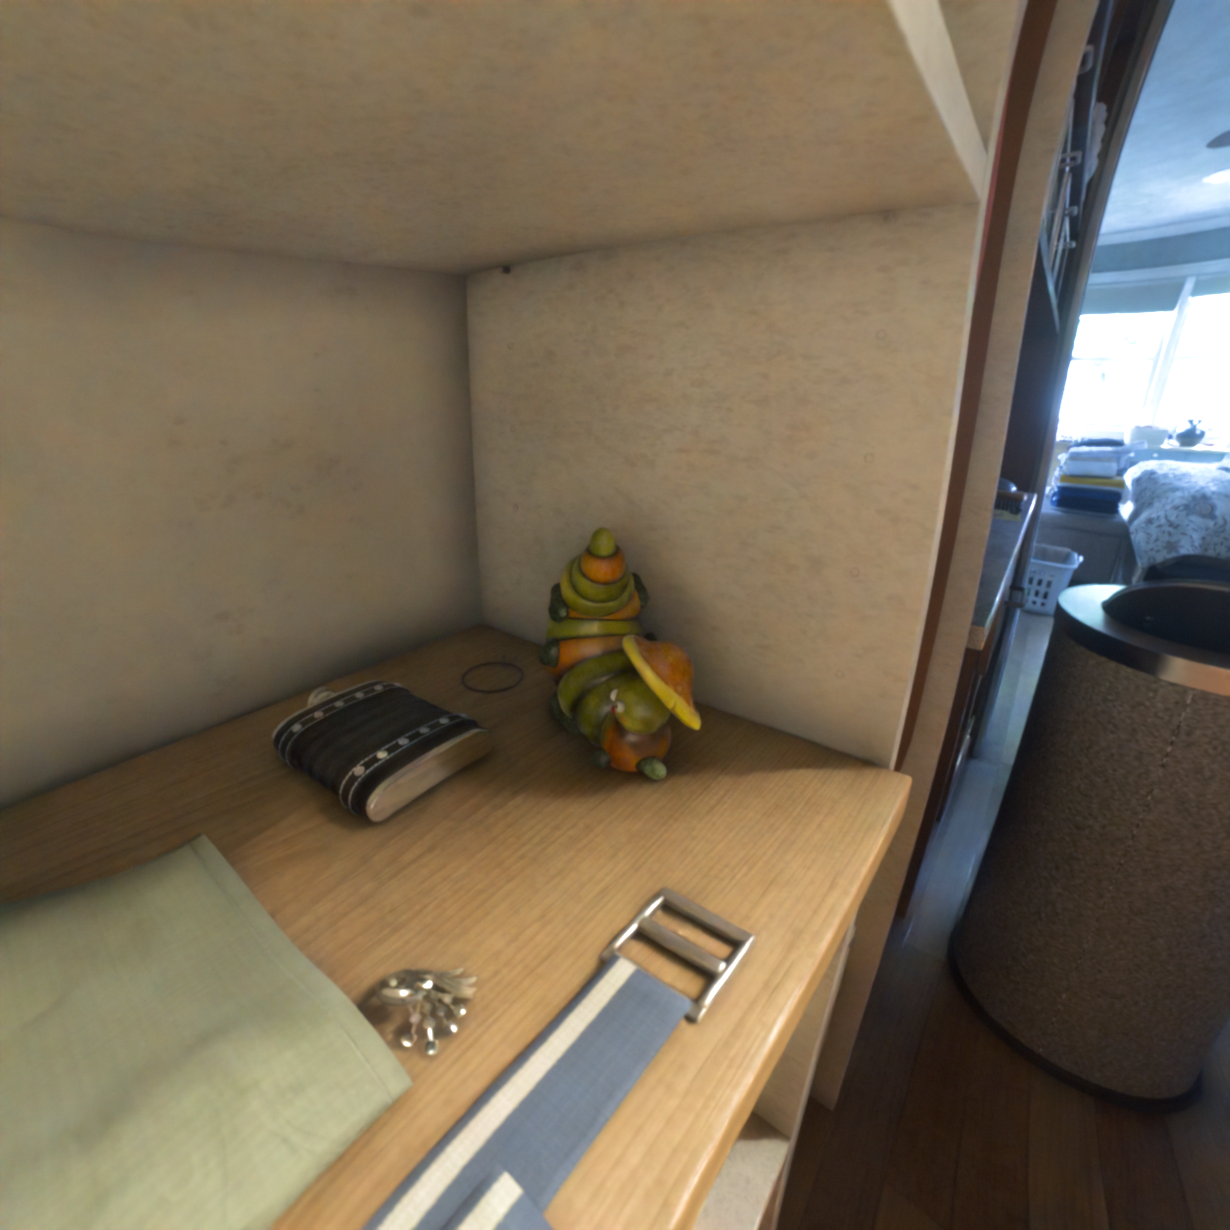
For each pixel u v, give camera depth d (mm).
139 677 363
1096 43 635
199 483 369
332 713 362
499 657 498
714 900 259
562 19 128
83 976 202
